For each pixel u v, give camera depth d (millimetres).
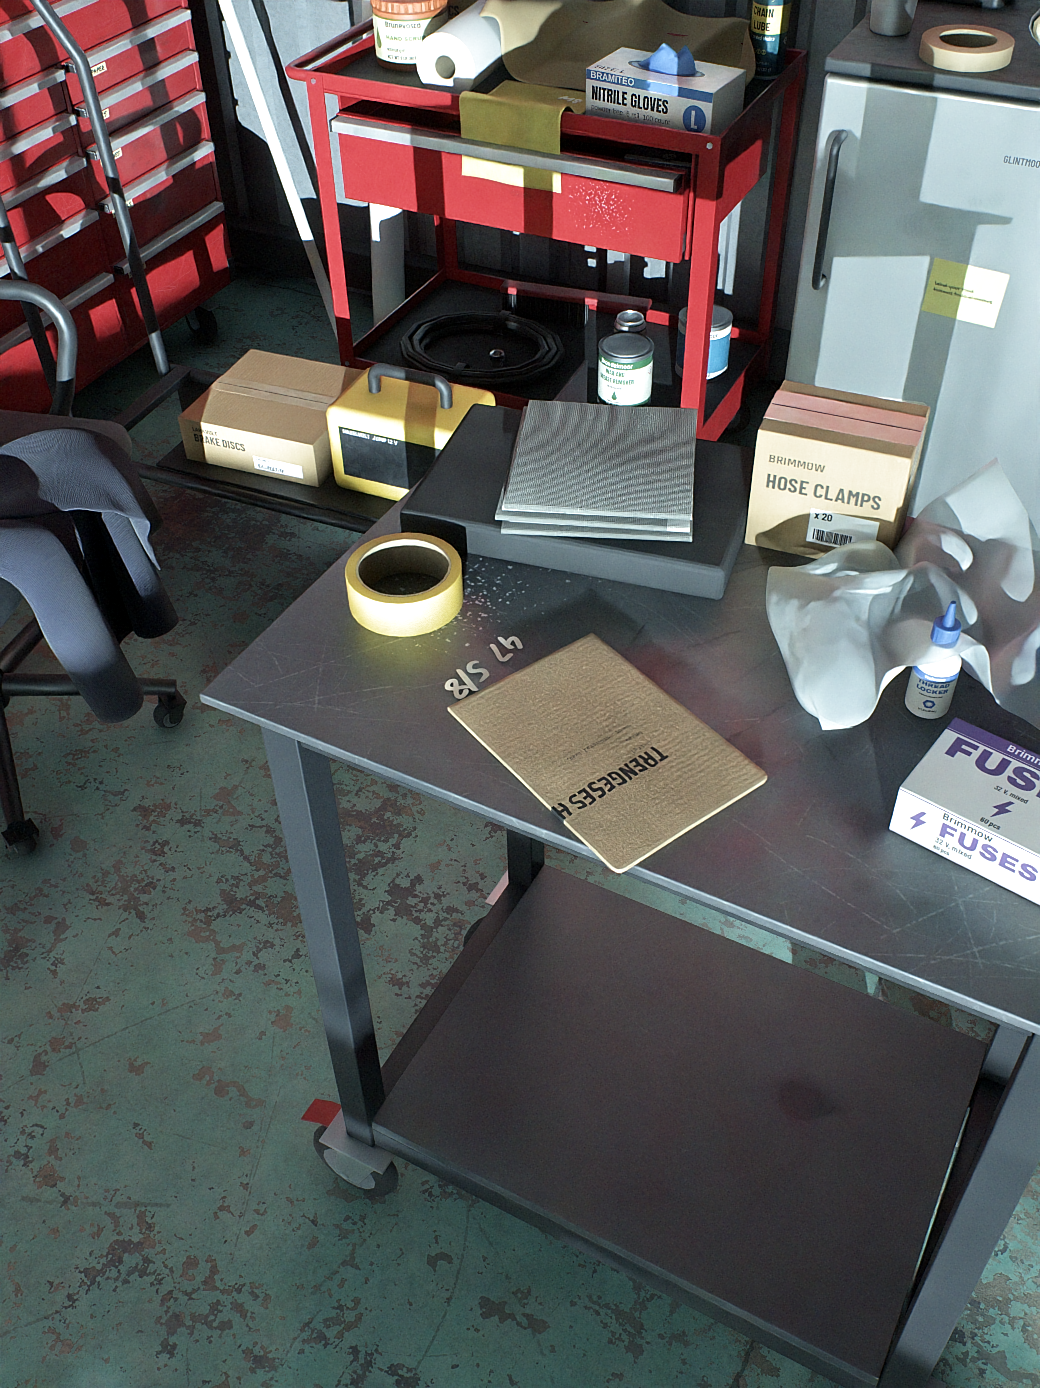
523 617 1143
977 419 2101
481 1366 1556
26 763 2287
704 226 2279
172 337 3377
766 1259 1415
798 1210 1453
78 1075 1845
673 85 2193
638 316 2744
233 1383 1547
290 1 3090
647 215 2312
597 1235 1437
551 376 2807
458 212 2480
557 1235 1486
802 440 1121
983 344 2021
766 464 1150
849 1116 1533
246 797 2219
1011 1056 1541
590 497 1160
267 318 3441
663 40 2547
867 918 905
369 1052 1473
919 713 1042
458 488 1225
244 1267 1646
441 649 1115
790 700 1062
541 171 2345
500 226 2458
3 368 2709
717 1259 1416
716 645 1112
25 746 2317
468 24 2365
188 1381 1550
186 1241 1671
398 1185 1719
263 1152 1756
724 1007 1643
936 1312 1182
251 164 3431
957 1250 1103
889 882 927
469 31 2352
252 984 1949
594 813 973
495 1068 1587
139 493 2098
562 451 1212
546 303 2954
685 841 957
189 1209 1701
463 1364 1558
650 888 2064
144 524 2036
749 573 1182
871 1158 1495
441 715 1057
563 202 2369
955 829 919
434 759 1022
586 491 1166
